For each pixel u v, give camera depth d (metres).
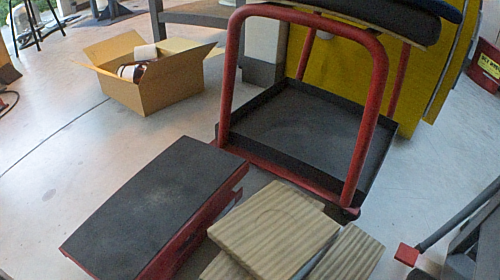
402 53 0.440
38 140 0.735
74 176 0.640
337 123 0.617
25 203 0.607
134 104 0.738
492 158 0.730
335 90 0.723
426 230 0.556
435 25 0.181
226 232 0.419
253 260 0.397
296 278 0.504
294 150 0.561
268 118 0.617
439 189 0.621
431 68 0.473
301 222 0.427
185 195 0.465
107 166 0.650
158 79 0.676
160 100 0.737
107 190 0.611
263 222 0.427
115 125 0.737
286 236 0.415
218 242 0.421
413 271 0.438
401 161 0.664
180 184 0.477
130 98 0.730
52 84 0.953
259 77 0.798
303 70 0.641
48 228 0.566
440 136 0.750
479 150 0.742
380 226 0.558
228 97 0.451
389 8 0.200
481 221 0.292
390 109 0.577
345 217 0.561
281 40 0.664
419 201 0.597
